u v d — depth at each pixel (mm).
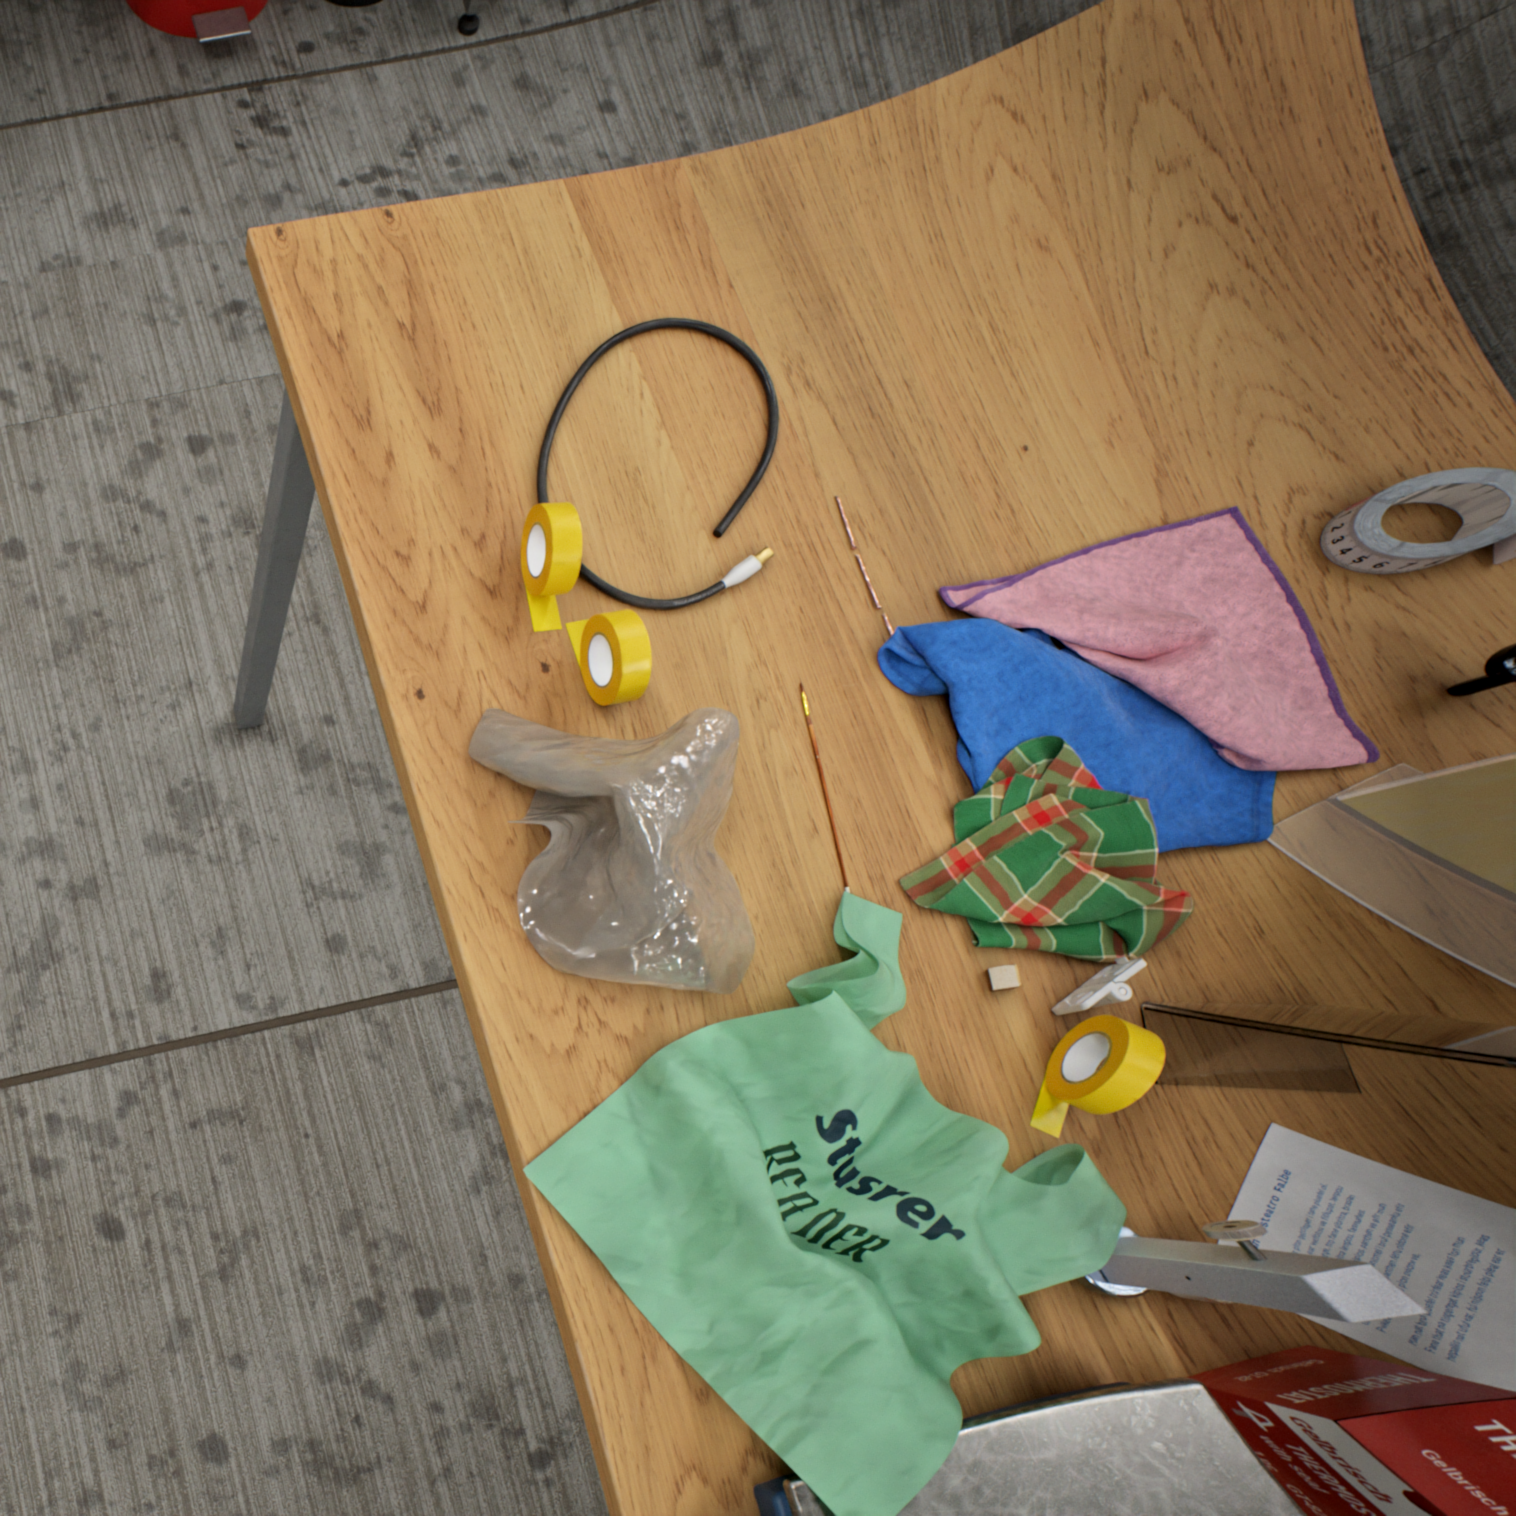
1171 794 837
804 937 821
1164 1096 794
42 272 2012
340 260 949
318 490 925
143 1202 1661
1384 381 909
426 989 1734
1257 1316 763
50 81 2110
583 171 2059
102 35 2134
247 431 1938
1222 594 874
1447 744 848
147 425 1942
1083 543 889
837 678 865
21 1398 1604
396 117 2087
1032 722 830
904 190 962
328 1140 1679
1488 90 2014
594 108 2091
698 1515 737
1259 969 814
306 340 932
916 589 881
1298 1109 792
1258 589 875
